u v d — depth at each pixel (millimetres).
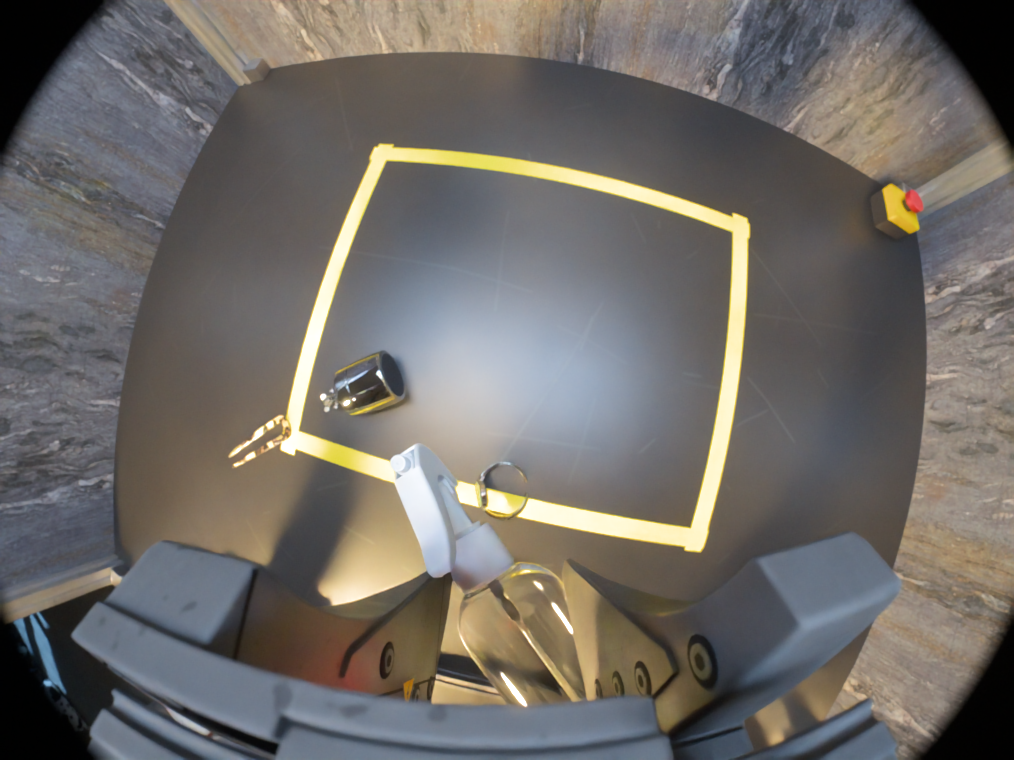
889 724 208
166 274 435
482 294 402
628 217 401
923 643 230
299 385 405
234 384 411
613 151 409
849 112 303
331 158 429
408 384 399
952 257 303
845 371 372
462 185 414
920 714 172
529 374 393
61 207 239
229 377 412
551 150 412
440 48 430
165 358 423
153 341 427
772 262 388
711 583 364
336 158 428
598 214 403
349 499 393
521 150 414
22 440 235
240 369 412
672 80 402
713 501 372
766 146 400
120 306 395
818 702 330
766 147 400
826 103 313
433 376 398
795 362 378
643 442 382
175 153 403
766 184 396
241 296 420
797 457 369
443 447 392
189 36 303
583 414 387
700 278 391
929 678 192
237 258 426
